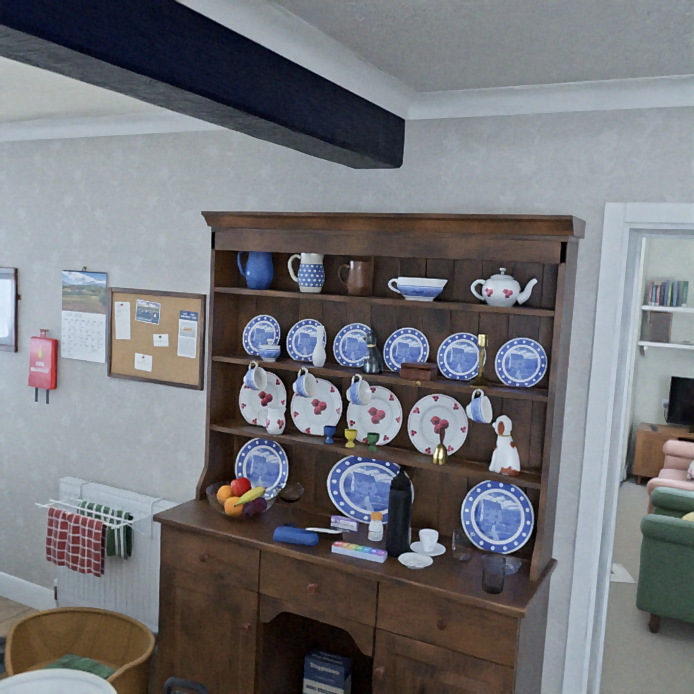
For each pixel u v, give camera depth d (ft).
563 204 7.963
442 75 7.596
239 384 10.012
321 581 7.982
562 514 8.211
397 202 8.862
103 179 11.047
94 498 11.157
